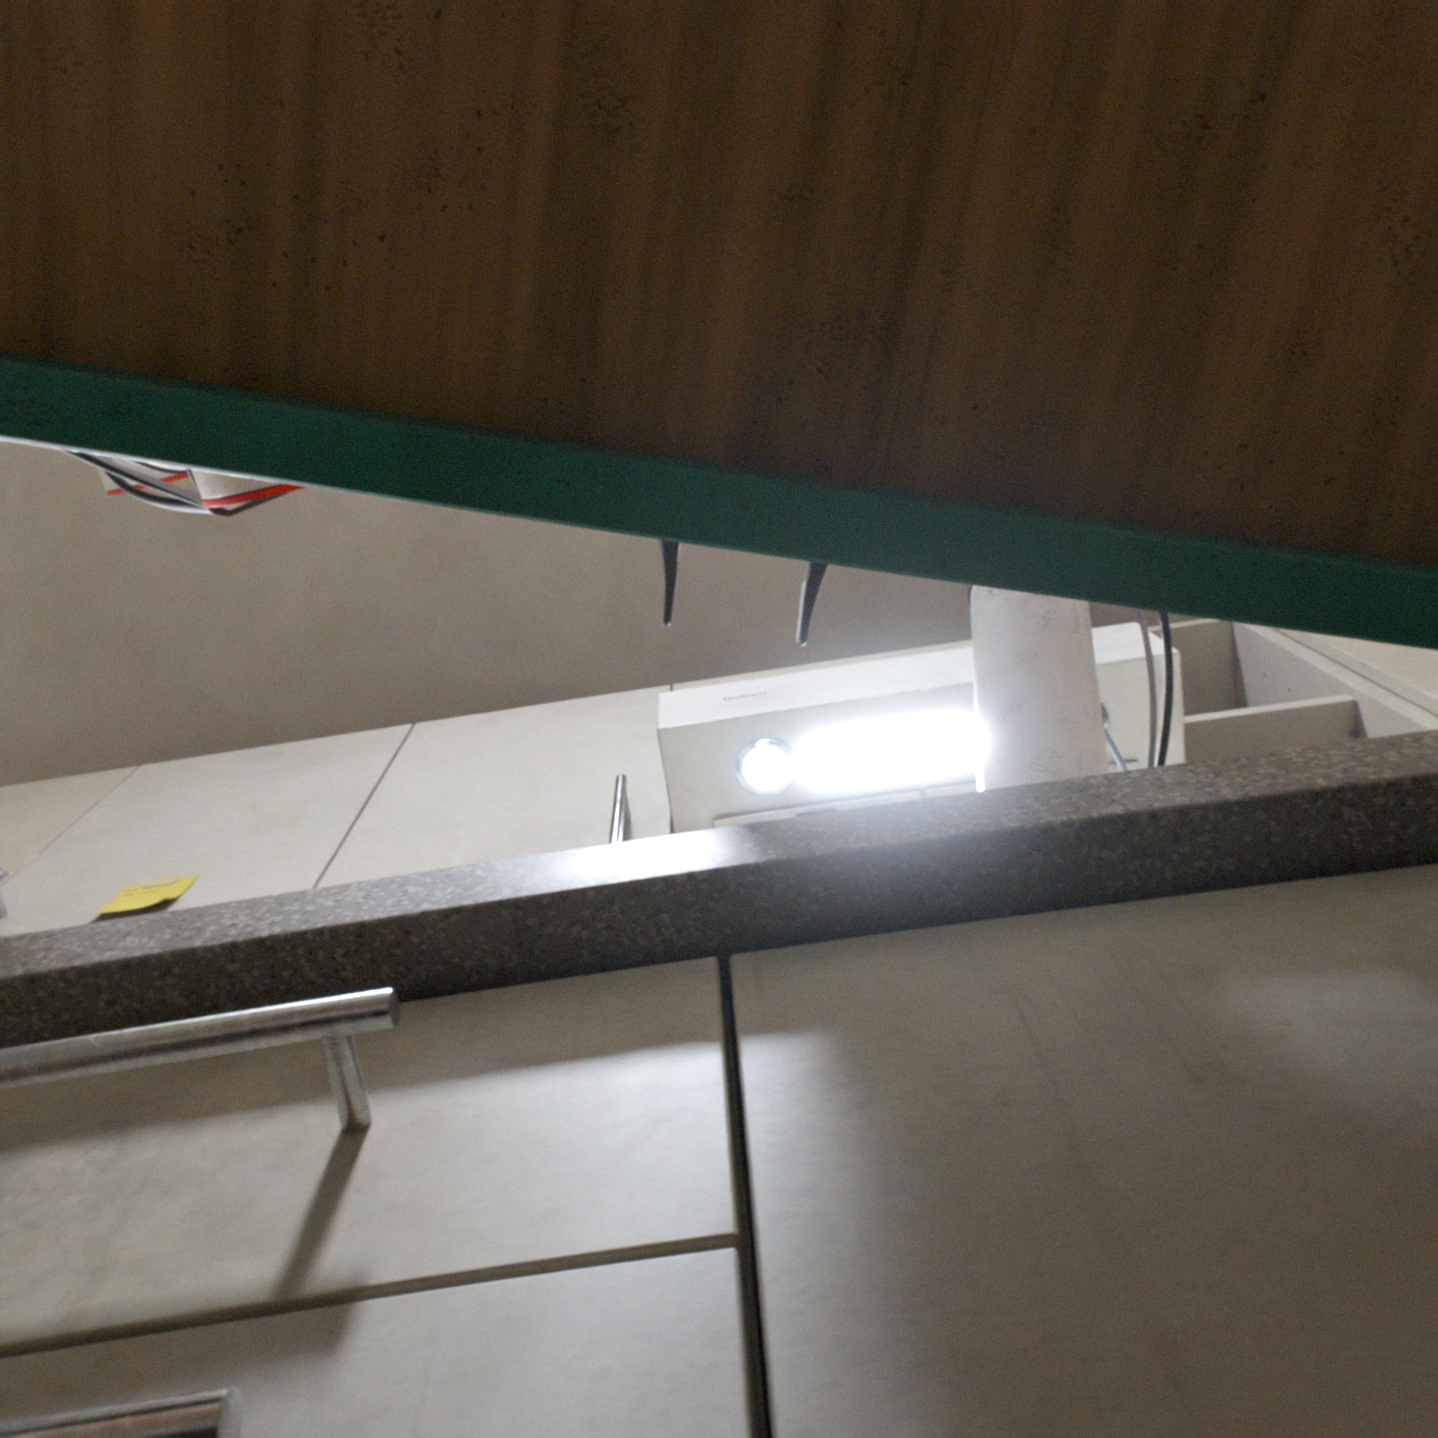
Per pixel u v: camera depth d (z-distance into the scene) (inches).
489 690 84.52
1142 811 17.79
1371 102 14.32
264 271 14.80
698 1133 14.49
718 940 18.34
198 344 15.03
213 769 65.47
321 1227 14.06
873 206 14.59
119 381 14.25
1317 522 15.61
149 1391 12.30
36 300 14.91
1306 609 14.94
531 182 14.52
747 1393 11.16
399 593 82.66
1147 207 14.61
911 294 14.86
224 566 82.18
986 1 14.02
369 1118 15.70
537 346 15.02
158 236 14.70
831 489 14.59
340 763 63.06
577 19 14.07
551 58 14.17
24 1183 15.81
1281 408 15.23
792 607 82.90
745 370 15.10
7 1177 15.99
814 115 14.33
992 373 15.11
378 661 83.96
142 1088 17.39
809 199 14.57
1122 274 14.81
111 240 14.72
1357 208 14.62
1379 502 15.55
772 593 82.63
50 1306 13.66
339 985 18.54
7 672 84.18
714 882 18.08
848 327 14.96
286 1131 15.87
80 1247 14.47
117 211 14.63
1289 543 15.69
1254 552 14.77
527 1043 16.82
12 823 62.36
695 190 14.54
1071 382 15.14
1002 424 15.28
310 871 50.54
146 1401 9.92
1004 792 19.02
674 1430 10.90
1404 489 15.50
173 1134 16.23
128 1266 14.03
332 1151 15.32
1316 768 18.25
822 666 65.81
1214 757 54.80
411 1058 16.94
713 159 14.45
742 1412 10.96
